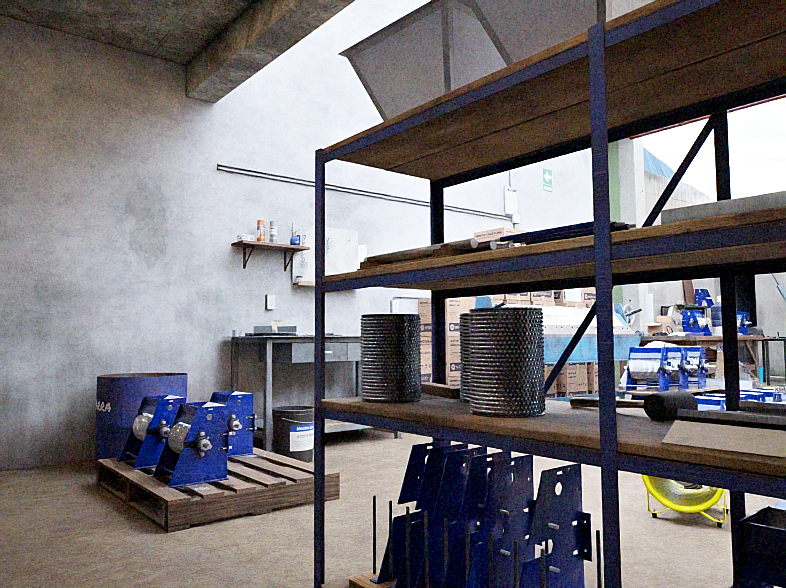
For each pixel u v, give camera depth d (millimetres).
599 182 1102
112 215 4506
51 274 4235
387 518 2893
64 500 3252
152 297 4649
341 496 3302
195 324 4843
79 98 4413
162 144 4765
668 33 1112
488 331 1397
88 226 4400
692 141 10986
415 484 1823
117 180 4542
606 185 1091
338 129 5810
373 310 5941
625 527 2736
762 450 925
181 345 4765
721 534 2631
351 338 4947
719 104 1426
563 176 7988
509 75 1280
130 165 4606
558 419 1336
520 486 1637
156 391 3984
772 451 915
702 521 2818
